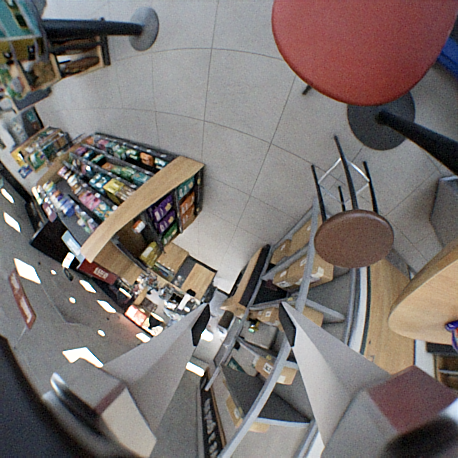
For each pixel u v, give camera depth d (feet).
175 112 3.664
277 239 5.946
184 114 3.622
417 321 0.312
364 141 1.978
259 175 4.183
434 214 1.475
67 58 2.248
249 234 6.634
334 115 2.035
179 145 4.633
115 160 4.729
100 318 9.341
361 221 1.181
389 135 1.507
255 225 5.979
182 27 1.535
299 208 4.310
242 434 0.912
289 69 1.774
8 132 5.337
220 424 2.611
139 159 5.278
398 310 0.359
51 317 4.300
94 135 5.567
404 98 0.862
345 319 2.078
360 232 1.257
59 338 3.645
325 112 2.098
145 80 2.991
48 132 7.352
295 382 2.156
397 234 2.711
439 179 1.119
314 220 3.172
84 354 4.159
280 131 2.939
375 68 0.308
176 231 5.729
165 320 17.000
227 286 15.568
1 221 4.483
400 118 0.874
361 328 1.827
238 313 4.970
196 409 4.821
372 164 2.201
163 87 3.079
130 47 2.060
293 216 4.666
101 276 3.683
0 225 4.187
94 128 5.752
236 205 5.644
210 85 2.698
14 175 8.464
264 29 1.259
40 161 7.091
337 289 2.937
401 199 2.126
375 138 1.764
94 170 4.775
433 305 0.207
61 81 3.385
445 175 0.970
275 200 4.575
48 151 6.679
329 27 0.272
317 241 1.734
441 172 1.020
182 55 2.181
